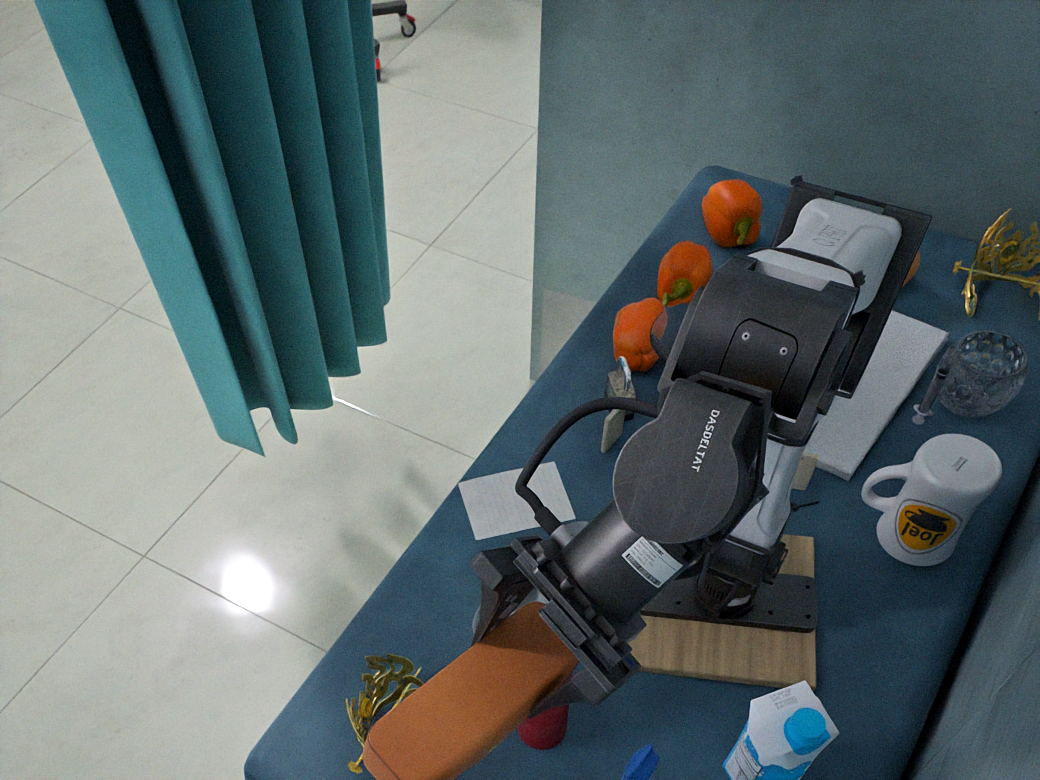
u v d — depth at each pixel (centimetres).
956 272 123.8
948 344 120.9
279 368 169.1
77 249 253.8
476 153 264.8
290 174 146.1
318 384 171.8
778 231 62.6
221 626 192.0
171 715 182.6
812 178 155.2
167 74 117.4
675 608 101.1
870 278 59.0
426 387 221.7
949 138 141.7
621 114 160.5
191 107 119.8
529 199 253.6
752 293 45.0
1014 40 128.7
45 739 181.6
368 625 104.9
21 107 288.7
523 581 55.4
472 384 221.3
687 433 41.0
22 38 308.5
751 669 98.2
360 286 172.8
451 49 291.4
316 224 153.1
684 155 161.4
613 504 50.5
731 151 157.4
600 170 170.3
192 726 181.2
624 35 150.1
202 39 122.1
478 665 59.5
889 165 148.4
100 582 199.2
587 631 49.1
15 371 232.0
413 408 218.6
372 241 165.8
